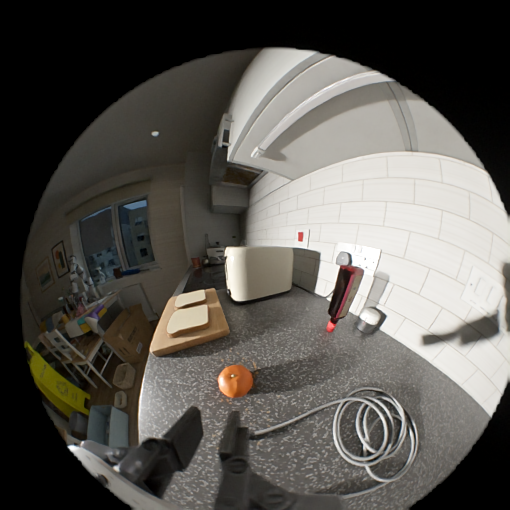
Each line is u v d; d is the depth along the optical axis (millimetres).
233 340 237
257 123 96
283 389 150
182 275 1465
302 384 156
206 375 158
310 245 440
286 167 290
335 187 261
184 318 239
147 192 662
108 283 750
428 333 137
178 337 199
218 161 347
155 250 1090
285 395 141
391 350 191
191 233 899
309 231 418
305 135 126
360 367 171
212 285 506
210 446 67
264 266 346
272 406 126
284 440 84
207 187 753
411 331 181
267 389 149
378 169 129
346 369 172
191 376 151
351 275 176
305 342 239
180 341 191
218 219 975
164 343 177
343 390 138
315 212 366
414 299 170
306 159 229
